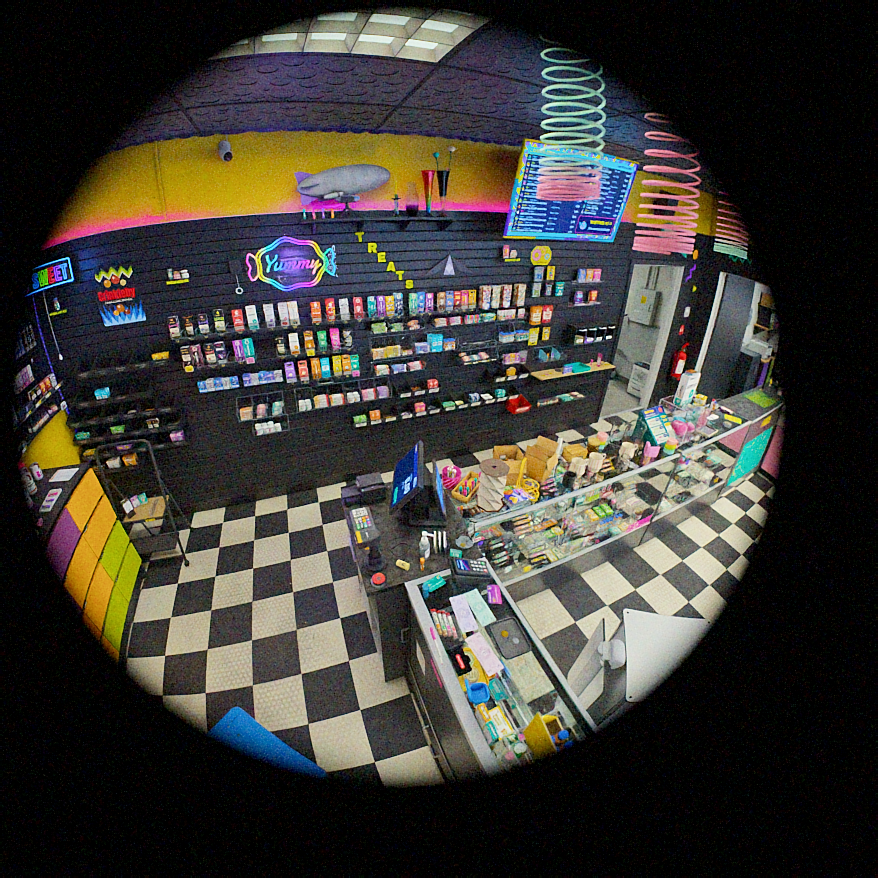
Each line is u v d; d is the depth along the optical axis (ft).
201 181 6.858
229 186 7.091
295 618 7.173
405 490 5.270
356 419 10.069
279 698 5.638
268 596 7.651
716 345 13.925
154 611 7.060
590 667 4.072
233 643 6.574
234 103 5.113
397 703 5.621
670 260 12.118
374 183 7.473
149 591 7.533
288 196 7.575
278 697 5.654
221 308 8.065
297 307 8.694
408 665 5.655
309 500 10.655
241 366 8.800
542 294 10.839
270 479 10.484
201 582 7.901
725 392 15.824
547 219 8.607
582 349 12.410
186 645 6.421
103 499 6.595
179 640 6.503
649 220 11.068
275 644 6.617
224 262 7.712
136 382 8.056
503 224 9.439
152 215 6.798
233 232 7.467
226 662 6.190
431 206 8.692
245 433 9.600
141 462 8.596
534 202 8.191
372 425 10.852
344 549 8.938
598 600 7.259
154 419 8.188
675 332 14.004
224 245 7.518
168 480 9.405
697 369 14.360
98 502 6.585
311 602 7.543
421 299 9.066
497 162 8.699
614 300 11.969
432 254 9.178
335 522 9.812
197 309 7.889
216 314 7.606
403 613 5.066
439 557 5.096
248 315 7.849
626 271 11.573
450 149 7.772
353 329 9.353
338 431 10.546
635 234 11.121
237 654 6.365
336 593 7.764
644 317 16.130
